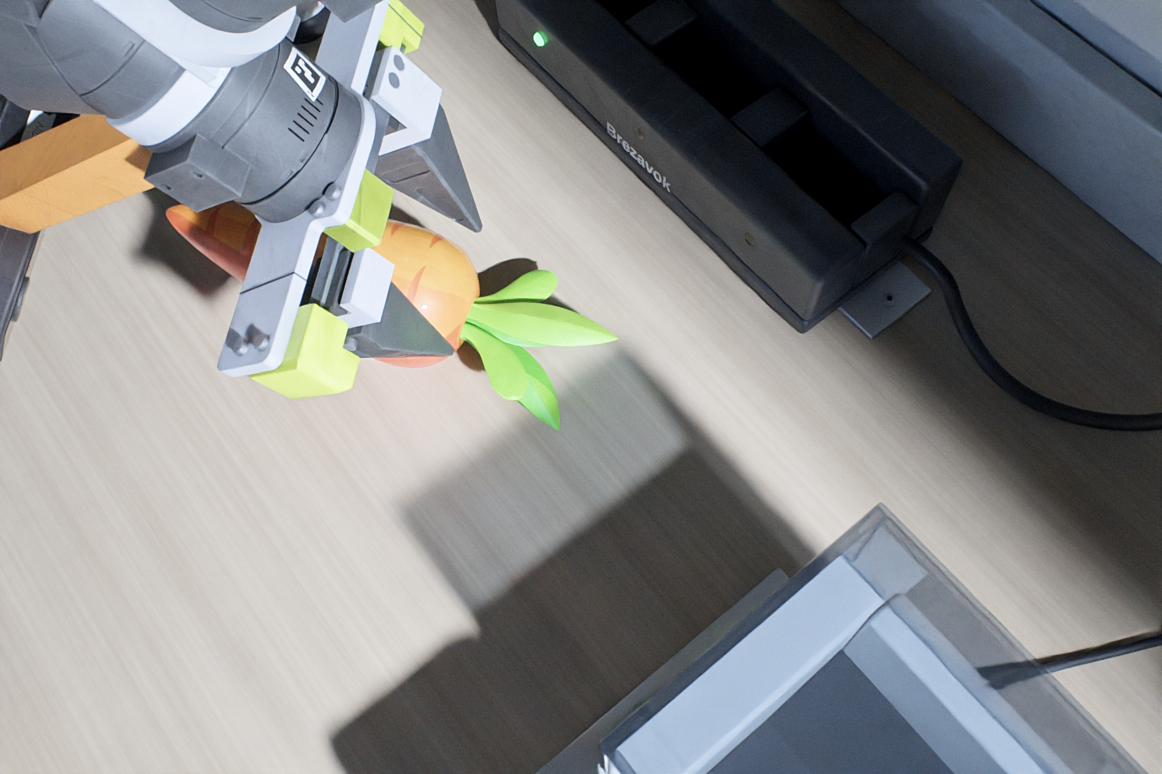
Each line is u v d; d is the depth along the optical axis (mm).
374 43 382
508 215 507
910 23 530
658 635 417
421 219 506
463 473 448
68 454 453
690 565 429
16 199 377
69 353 475
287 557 432
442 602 423
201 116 316
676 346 474
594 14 497
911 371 468
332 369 340
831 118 462
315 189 349
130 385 468
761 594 421
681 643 415
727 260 486
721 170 456
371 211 354
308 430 458
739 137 464
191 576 429
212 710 405
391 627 419
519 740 400
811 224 443
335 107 347
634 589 425
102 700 407
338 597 425
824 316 471
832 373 468
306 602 424
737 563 429
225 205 442
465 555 432
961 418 457
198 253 499
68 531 438
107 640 418
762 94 494
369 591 426
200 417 461
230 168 328
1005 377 453
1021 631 416
